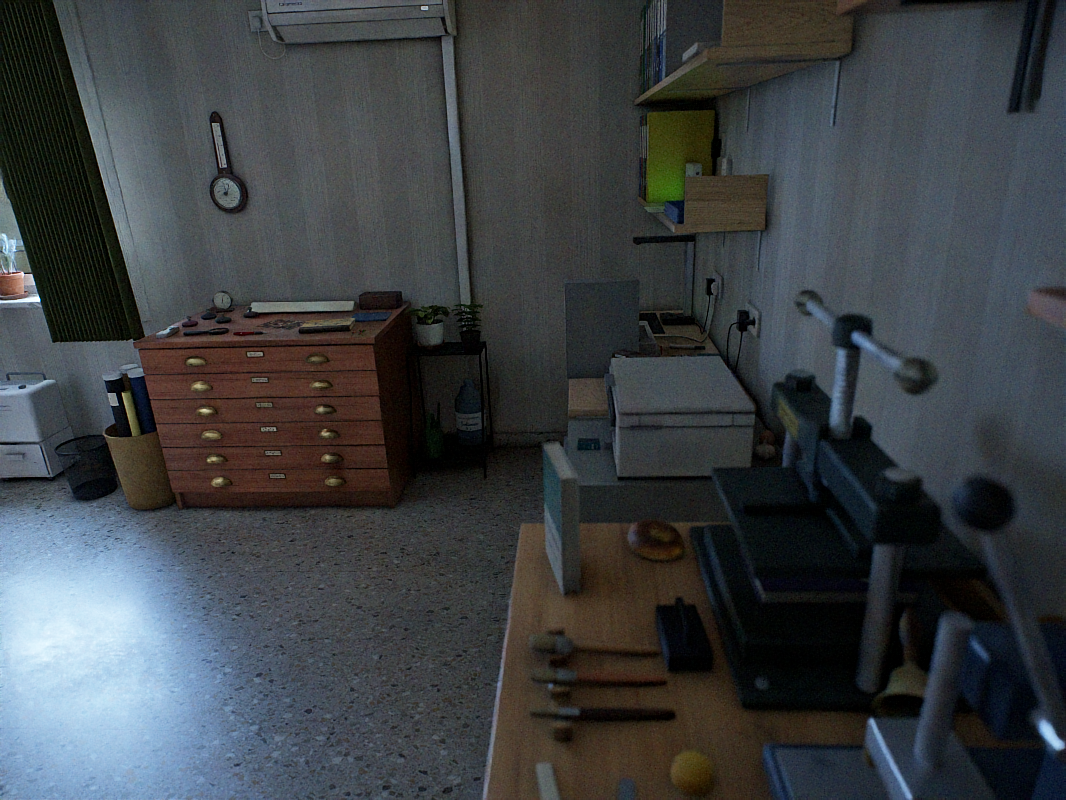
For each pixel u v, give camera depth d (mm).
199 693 2150
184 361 3001
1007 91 938
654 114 2801
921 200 1176
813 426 948
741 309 2472
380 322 3153
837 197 1552
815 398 1068
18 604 2622
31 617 2543
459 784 1807
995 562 467
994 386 978
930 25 1137
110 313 3314
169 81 3281
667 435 1762
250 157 3380
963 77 1044
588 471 1880
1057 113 842
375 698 2102
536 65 3171
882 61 1315
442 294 3561
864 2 885
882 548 794
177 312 3674
